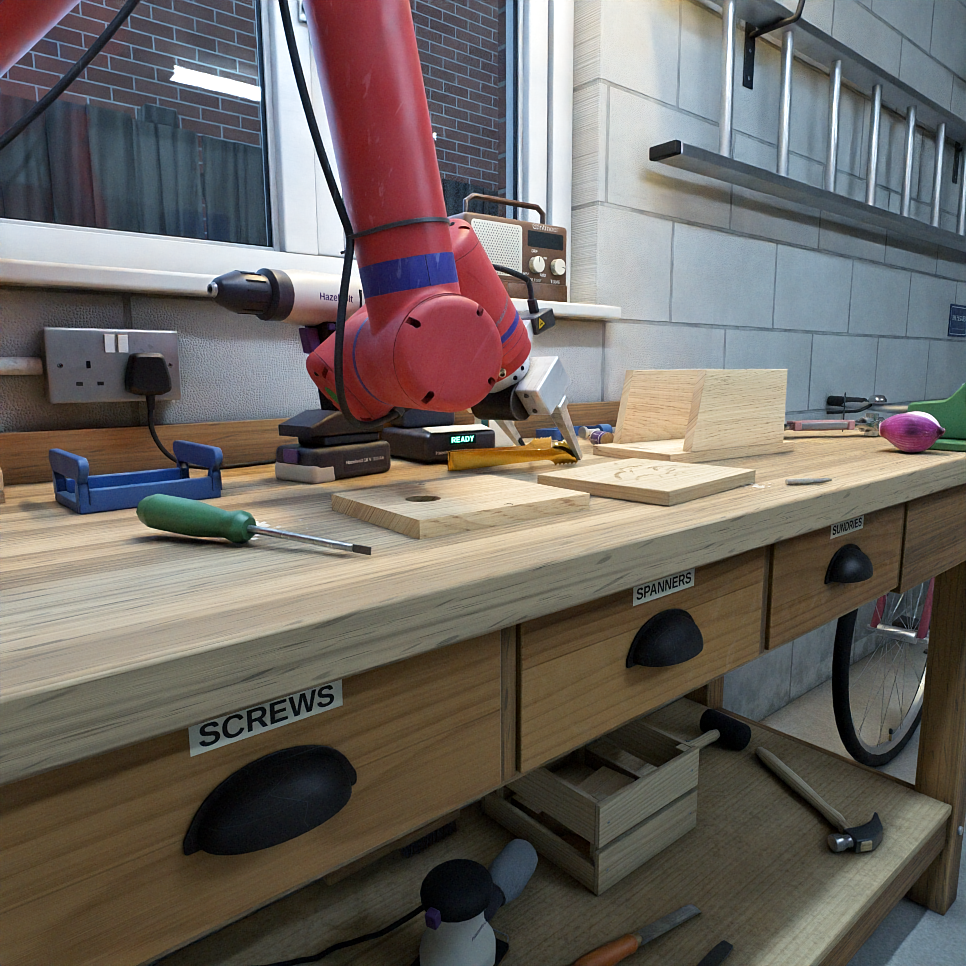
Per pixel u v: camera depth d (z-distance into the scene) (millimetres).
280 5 551
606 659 593
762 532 664
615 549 527
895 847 1197
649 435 1108
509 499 624
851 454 1050
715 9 1568
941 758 1317
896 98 2073
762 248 1802
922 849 1241
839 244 2062
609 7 1360
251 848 378
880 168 2175
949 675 1292
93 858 350
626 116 1425
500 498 629
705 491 713
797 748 1509
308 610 384
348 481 826
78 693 304
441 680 481
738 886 1109
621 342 1495
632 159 1451
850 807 1306
